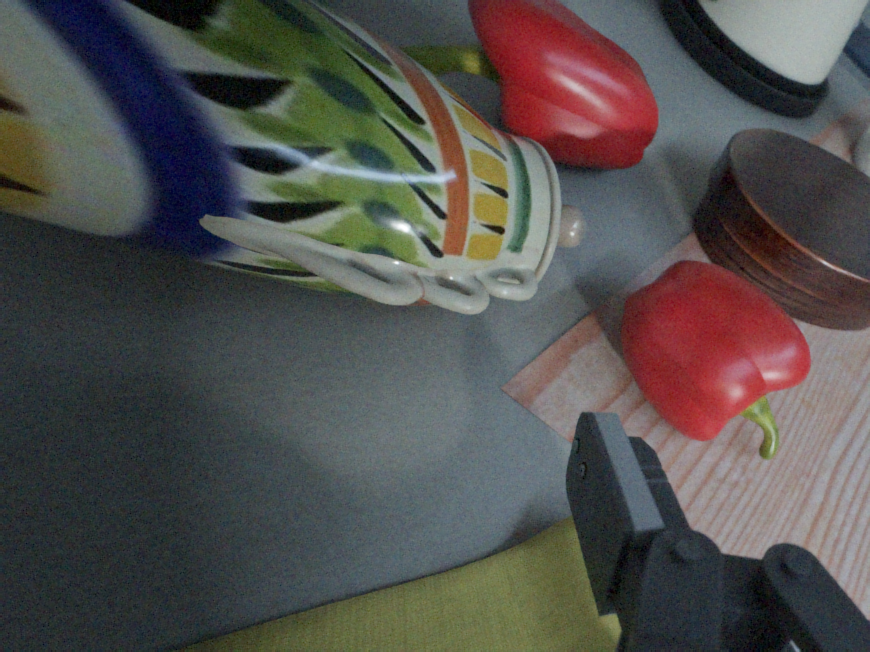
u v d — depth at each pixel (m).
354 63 0.164
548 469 0.223
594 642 0.185
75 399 0.176
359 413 0.194
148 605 0.164
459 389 0.216
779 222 0.304
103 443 0.174
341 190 0.158
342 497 0.181
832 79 0.612
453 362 0.219
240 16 0.155
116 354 0.182
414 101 0.169
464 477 0.202
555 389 0.241
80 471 0.171
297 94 0.155
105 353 0.182
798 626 0.081
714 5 0.426
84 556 0.165
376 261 0.170
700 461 0.269
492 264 0.200
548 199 0.209
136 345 0.184
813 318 0.367
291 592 0.170
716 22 0.432
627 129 0.283
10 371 0.177
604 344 0.267
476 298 0.188
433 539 0.188
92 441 0.173
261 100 0.152
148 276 0.193
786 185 0.327
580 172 0.311
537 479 0.219
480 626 0.182
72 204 0.157
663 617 0.071
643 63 0.401
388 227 0.166
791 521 0.286
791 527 0.284
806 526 0.290
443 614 0.178
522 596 0.191
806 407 0.333
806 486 0.303
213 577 0.167
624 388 0.262
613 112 0.271
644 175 0.343
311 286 0.180
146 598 0.164
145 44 0.148
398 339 0.211
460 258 0.184
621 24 0.407
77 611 0.162
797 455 0.310
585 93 0.258
